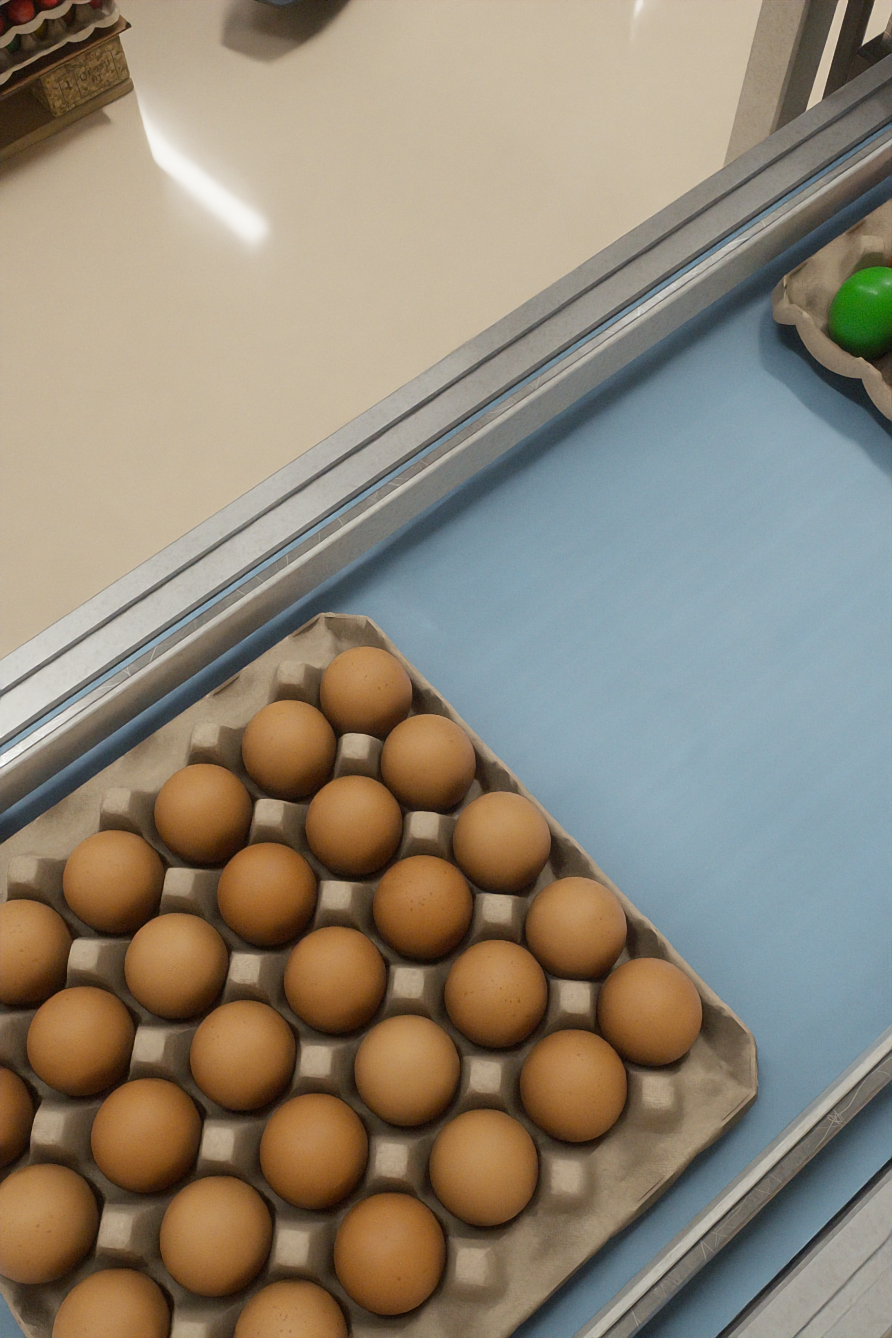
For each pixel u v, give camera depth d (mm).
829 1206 514
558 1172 475
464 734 556
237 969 510
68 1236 469
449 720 557
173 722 582
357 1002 503
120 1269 473
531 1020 503
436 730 545
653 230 744
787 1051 540
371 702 555
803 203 687
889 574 639
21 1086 503
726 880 573
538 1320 498
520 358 705
